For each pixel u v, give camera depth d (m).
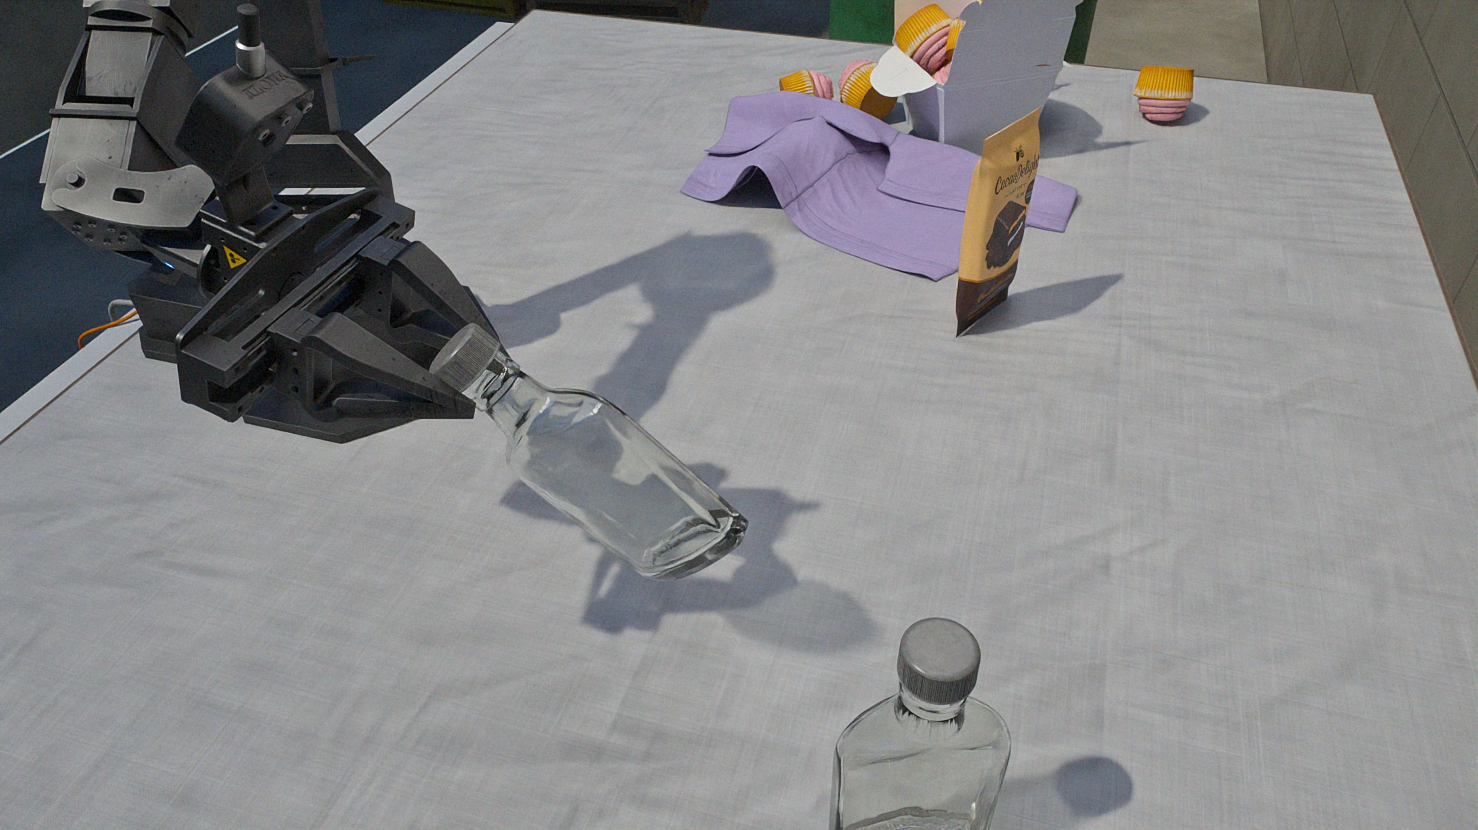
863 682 0.617
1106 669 0.622
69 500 0.742
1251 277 0.932
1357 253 0.959
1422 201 1.553
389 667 0.631
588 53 1.340
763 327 0.886
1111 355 0.850
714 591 0.671
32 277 2.343
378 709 0.608
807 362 0.849
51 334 2.177
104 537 0.715
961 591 0.668
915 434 0.781
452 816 0.558
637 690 0.616
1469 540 0.694
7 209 2.577
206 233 0.488
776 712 0.603
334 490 0.746
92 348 0.883
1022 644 0.636
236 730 0.599
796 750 0.584
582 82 1.272
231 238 0.484
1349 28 2.204
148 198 0.494
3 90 2.761
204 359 0.447
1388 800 0.556
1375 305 0.897
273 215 0.491
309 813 0.560
